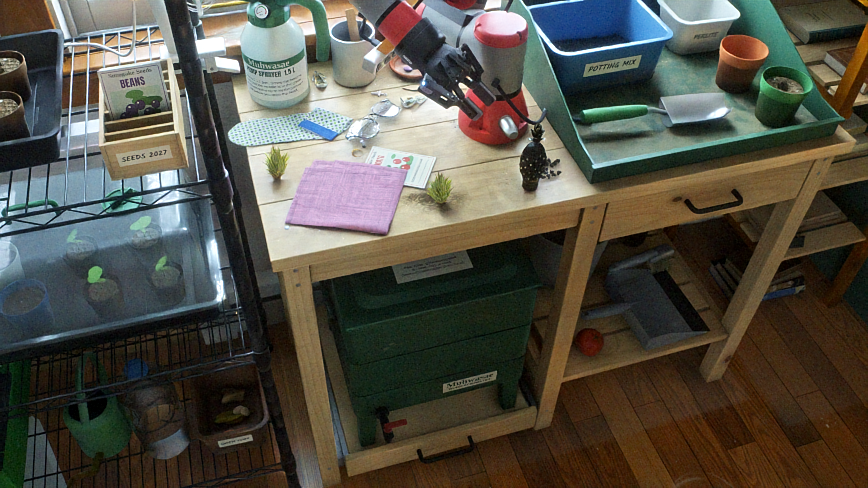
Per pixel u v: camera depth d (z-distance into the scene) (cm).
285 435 154.4
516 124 134.6
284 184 127.7
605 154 133.8
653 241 202.5
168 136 100.9
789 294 215.3
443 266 146.2
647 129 139.0
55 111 104.2
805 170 143.1
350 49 141.0
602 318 184.2
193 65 90.8
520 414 174.0
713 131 139.0
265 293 192.3
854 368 199.4
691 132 138.6
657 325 182.5
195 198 105.2
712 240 231.7
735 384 195.6
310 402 148.4
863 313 209.9
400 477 176.7
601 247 178.6
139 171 103.4
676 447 182.9
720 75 146.8
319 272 124.3
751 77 144.5
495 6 154.9
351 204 123.9
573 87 144.2
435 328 144.5
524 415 174.2
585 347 173.0
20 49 118.6
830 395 193.5
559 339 159.1
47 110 113.8
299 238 119.1
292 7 153.5
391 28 118.2
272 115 140.9
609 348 178.1
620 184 129.0
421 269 145.6
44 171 155.7
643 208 136.5
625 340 179.7
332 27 143.6
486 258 147.9
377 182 127.5
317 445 160.5
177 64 122.8
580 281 146.5
